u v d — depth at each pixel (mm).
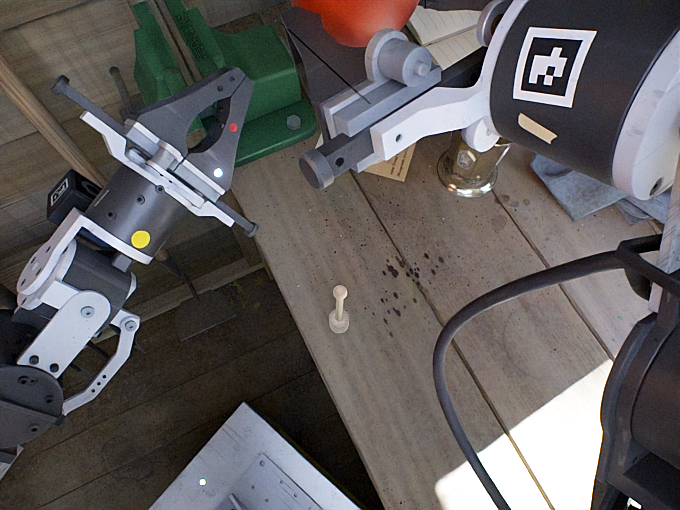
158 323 1402
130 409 1322
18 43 623
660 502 167
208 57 505
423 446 483
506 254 558
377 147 163
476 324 528
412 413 495
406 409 496
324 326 528
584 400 499
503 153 526
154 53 507
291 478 819
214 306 1285
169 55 506
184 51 508
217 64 510
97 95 743
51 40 639
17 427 336
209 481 817
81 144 806
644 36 128
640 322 160
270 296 1431
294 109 616
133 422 1303
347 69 173
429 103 163
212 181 385
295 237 567
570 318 530
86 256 344
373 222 574
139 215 345
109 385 1339
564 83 141
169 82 493
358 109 160
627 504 197
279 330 1394
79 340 339
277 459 830
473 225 572
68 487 1246
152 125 347
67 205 389
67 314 329
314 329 527
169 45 511
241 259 1433
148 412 1312
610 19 135
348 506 803
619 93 131
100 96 747
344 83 167
